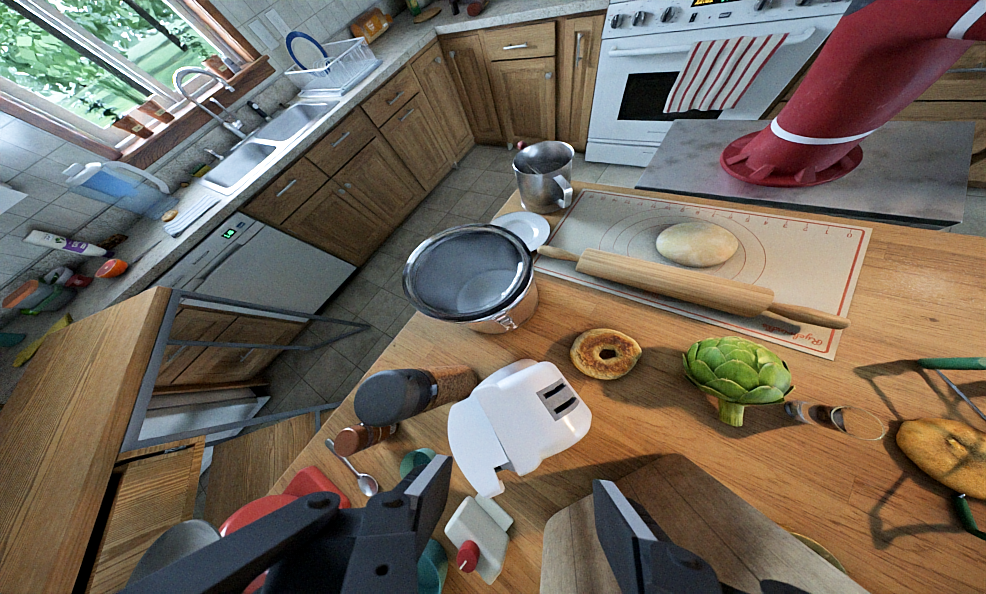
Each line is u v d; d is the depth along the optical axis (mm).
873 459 279
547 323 449
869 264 360
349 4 1472
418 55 1412
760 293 331
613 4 965
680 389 354
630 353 372
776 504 283
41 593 408
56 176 1030
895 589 240
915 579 240
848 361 321
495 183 1936
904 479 267
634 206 508
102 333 723
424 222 1955
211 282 1152
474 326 359
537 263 509
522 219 561
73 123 1069
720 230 409
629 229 487
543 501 340
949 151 423
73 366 686
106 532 483
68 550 443
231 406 1359
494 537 314
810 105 381
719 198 507
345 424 467
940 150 427
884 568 247
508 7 1194
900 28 263
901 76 317
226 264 1163
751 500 290
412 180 1813
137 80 1135
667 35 964
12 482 544
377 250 1956
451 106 1762
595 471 339
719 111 1117
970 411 276
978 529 242
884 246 365
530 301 372
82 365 676
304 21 1363
